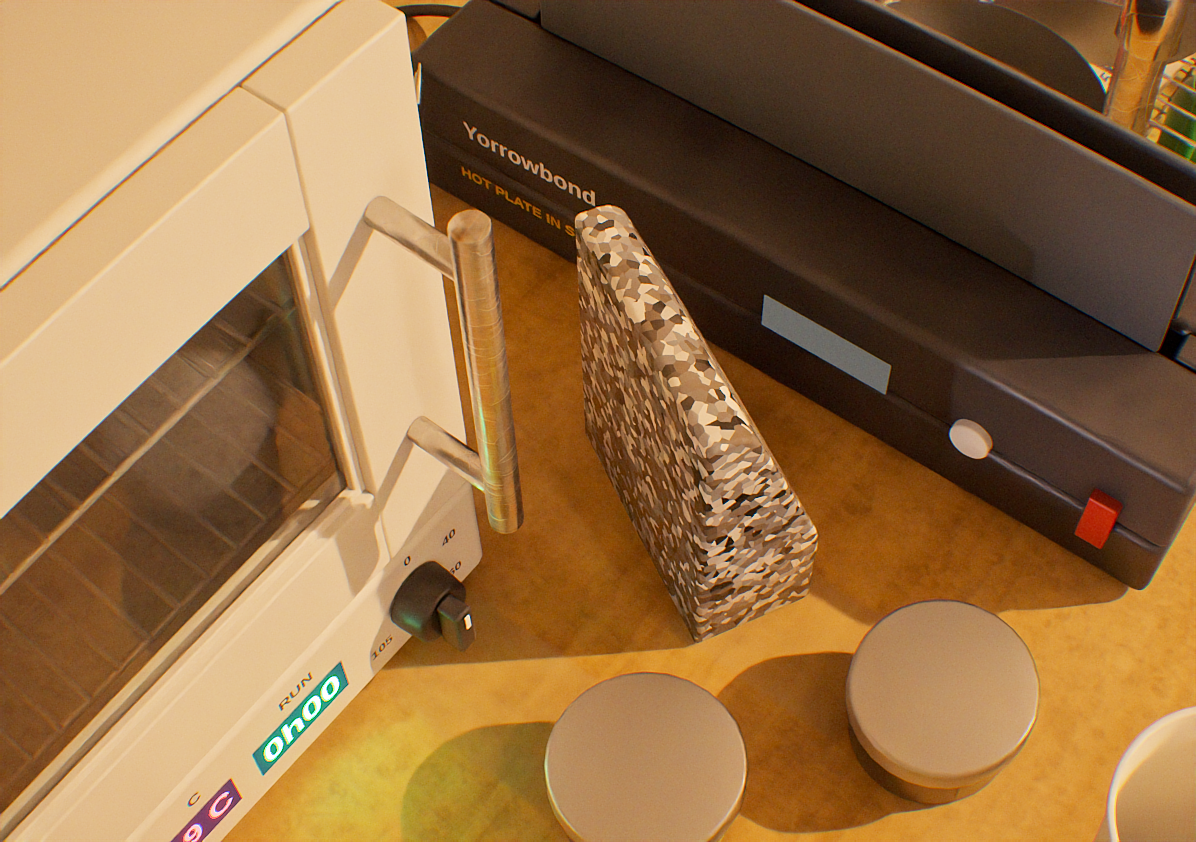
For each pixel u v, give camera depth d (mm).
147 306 413
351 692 636
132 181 408
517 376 738
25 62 432
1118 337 639
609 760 597
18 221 400
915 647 619
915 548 686
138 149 413
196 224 413
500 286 766
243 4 441
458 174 771
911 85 619
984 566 681
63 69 430
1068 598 671
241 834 622
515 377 738
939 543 687
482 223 447
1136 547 643
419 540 617
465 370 740
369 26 436
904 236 669
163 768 542
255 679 565
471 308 466
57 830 504
